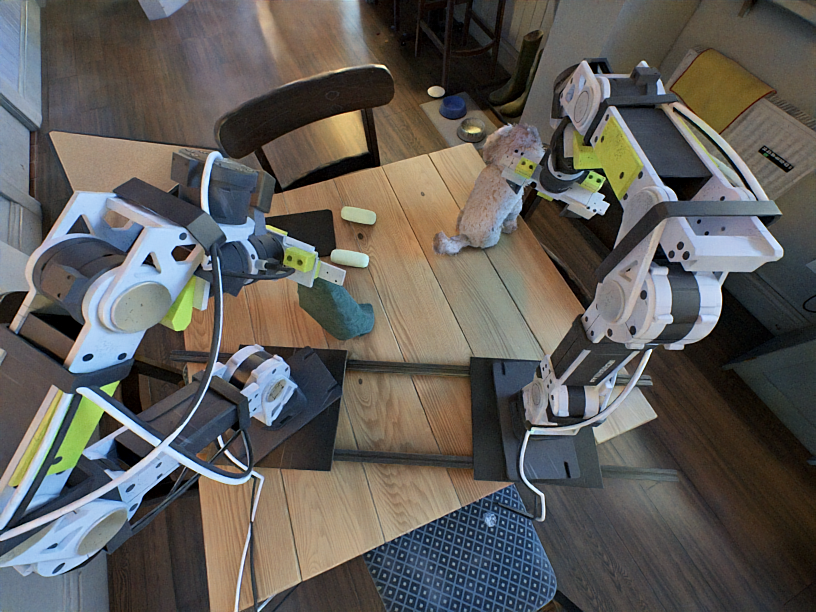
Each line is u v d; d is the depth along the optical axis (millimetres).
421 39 2423
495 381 655
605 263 338
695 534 1218
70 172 1699
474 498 599
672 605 1130
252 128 891
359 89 964
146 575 1155
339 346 722
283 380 514
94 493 228
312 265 410
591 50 1386
